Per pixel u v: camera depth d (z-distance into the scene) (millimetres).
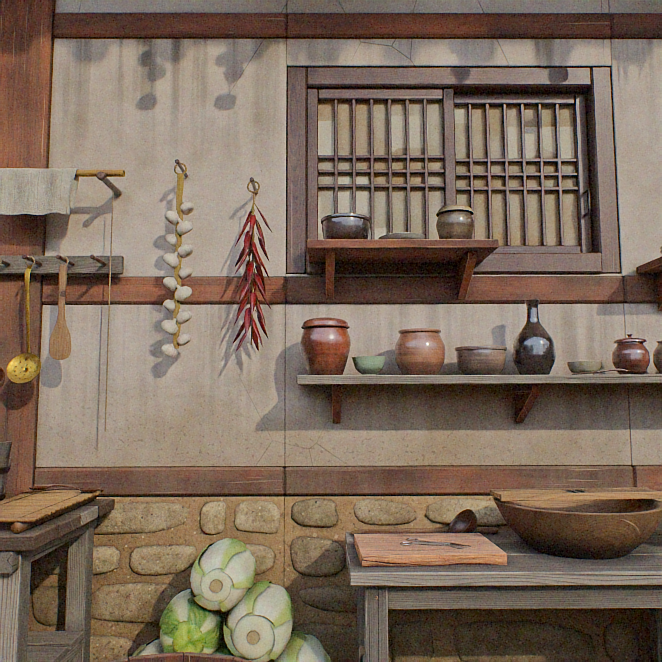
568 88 2341
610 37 2335
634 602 1608
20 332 2175
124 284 2211
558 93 2373
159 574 2108
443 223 2077
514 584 1571
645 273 2209
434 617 2106
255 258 2165
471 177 2338
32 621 2097
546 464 2172
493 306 2226
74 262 2161
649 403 2195
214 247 2241
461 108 2387
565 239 2339
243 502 2135
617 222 2266
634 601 1608
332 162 2328
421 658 2078
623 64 2319
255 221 2120
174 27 2307
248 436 2176
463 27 2314
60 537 1797
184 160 2273
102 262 2122
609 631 2093
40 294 2204
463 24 2315
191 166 2271
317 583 2115
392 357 2206
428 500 2144
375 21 2314
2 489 1908
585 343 2215
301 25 2311
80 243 2240
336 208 2288
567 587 1611
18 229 2211
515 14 2320
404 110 2350
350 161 2329
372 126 2320
